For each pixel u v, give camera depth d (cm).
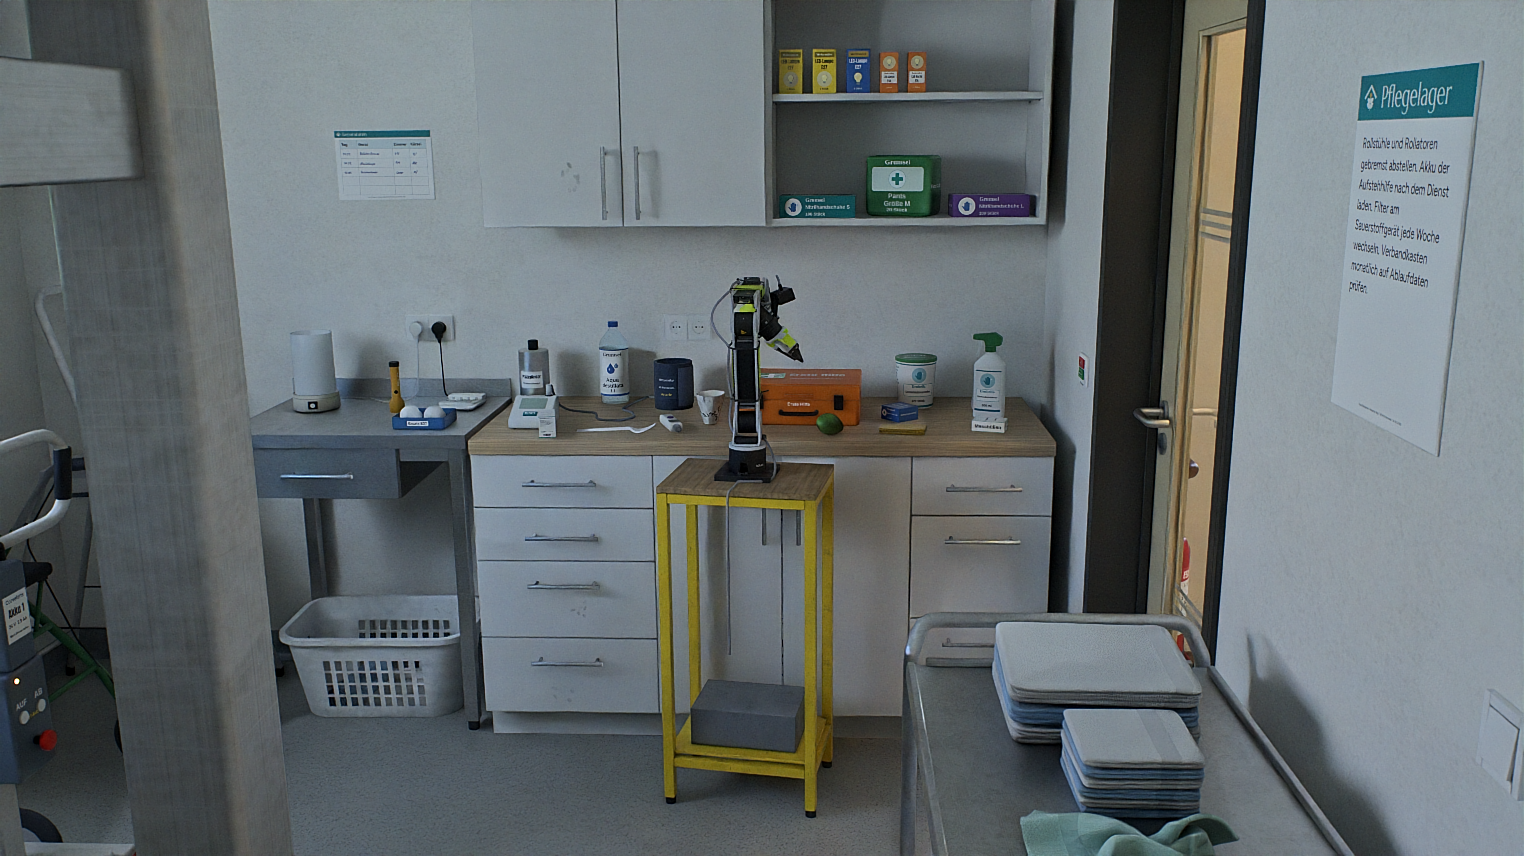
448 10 380.4
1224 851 148.0
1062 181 363.7
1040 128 354.1
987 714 183.7
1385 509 154.3
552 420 347.4
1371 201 157.4
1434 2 142.2
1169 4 289.3
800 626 355.4
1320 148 174.8
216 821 27.0
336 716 385.4
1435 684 141.6
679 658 359.3
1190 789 154.5
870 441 341.5
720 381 402.0
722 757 358.7
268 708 28.3
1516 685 125.0
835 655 356.9
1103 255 304.6
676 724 371.5
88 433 25.2
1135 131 295.9
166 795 26.9
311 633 400.6
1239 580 208.3
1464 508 135.3
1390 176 152.1
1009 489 339.4
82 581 407.5
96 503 25.5
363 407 390.5
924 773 165.0
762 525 344.9
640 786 342.9
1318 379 175.2
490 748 365.1
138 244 24.3
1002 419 352.6
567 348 401.8
